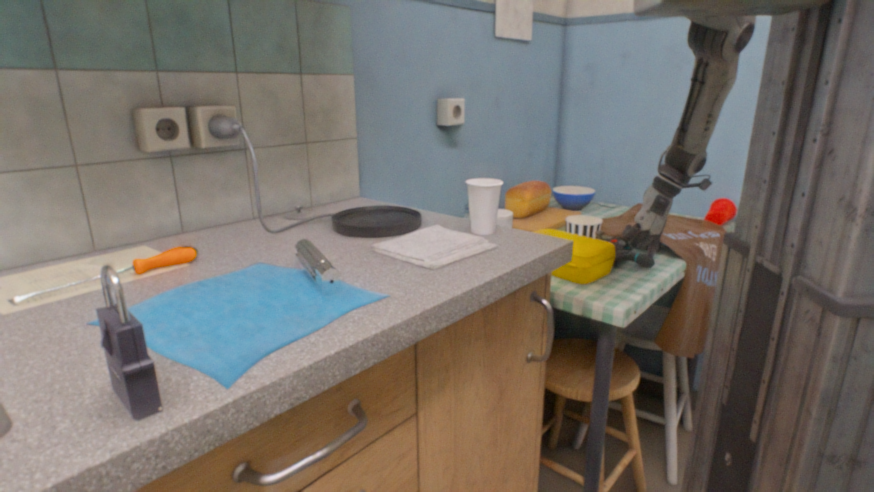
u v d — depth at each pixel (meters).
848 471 0.584
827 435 0.569
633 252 1.234
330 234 0.989
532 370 1.013
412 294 0.705
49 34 0.784
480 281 0.751
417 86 1.404
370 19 1.241
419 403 0.752
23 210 0.802
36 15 0.768
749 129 1.621
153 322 0.618
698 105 1.026
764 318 0.657
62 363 0.530
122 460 0.403
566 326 2.237
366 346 0.587
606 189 1.975
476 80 1.591
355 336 0.587
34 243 0.820
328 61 1.169
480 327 0.838
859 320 0.524
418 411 0.754
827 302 0.538
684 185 1.141
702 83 0.988
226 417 0.467
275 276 0.768
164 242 0.939
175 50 0.922
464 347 0.813
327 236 0.976
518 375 0.972
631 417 1.456
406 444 0.747
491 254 0.871
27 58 0.770
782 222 0.625
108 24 0.838
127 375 0.424
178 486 0.487
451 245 0.887
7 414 0.446
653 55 1.755
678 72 1.717
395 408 0.712
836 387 0.553
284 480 0.585
